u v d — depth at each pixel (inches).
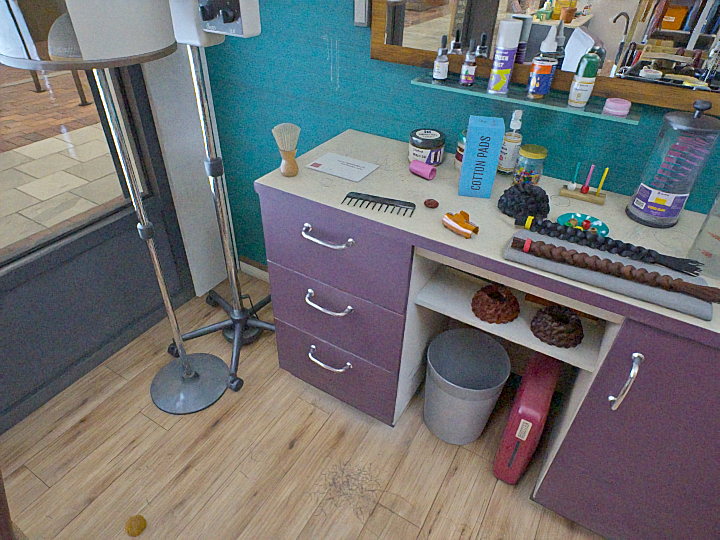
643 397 35.09
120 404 60.83
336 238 43.56
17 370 56.63
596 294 32.31
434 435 58.35
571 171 46.15
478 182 42.35
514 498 52.13
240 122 66.42
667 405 34.37
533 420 45.69
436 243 37.24
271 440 57.17
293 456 55.53
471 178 42.25
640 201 39.41
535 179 43.68
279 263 50.06
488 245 36.74
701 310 29.99
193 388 62.16
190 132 65.54
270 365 66.88
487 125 39.73
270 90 60.65
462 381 61.74
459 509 50.98
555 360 51.25
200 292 78.38
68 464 53.96
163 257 70.84
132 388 62.95
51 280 56.62
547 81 39.94
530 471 54.80
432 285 46.56
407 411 61.14
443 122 50.51
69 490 51.52
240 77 62.17
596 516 44.42
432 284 46.69
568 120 43.93
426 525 49.51
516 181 44.46
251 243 79.71
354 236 42.22
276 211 46.02
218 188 55.30
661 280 31.08
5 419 56.54
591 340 40.85
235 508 50.42
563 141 45.12
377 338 47.91
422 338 53.54
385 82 51.66
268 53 57.85
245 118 65.52
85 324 62.81
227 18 40.34
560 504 46.24
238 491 51.94
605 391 36.60
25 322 55.53
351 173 46.39
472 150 40.70
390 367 49.24
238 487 52.30
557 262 33.81
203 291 78.95
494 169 41.34
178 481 52.68
